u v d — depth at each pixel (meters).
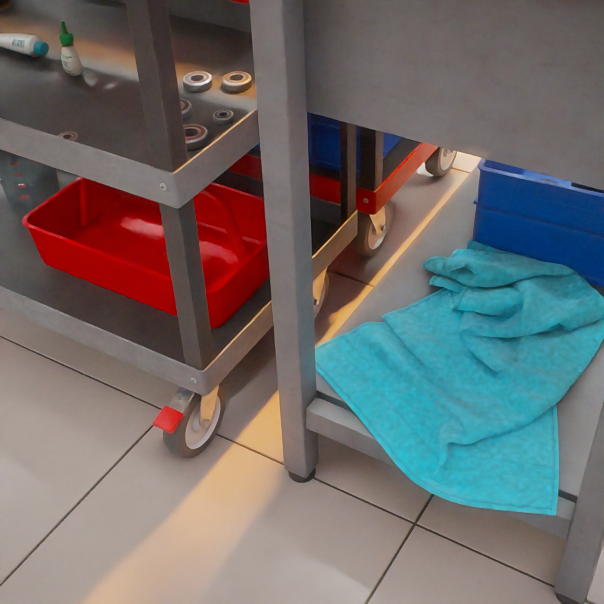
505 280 1.399
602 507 1.070
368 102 0.980
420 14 0.887
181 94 1.302
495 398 1.254
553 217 1.406
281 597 1.238
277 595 1.241
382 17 0.911
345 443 1.271
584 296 1.369
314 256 1.465
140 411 1.507
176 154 1.056
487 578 1.251
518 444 1.203
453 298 1.422
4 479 1.407
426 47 0.905
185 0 1.484
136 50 0.977
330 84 0.992
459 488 1.174
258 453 1.433
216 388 1.392
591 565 1.141
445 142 0.959
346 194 1.507
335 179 1.714
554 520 1.136
